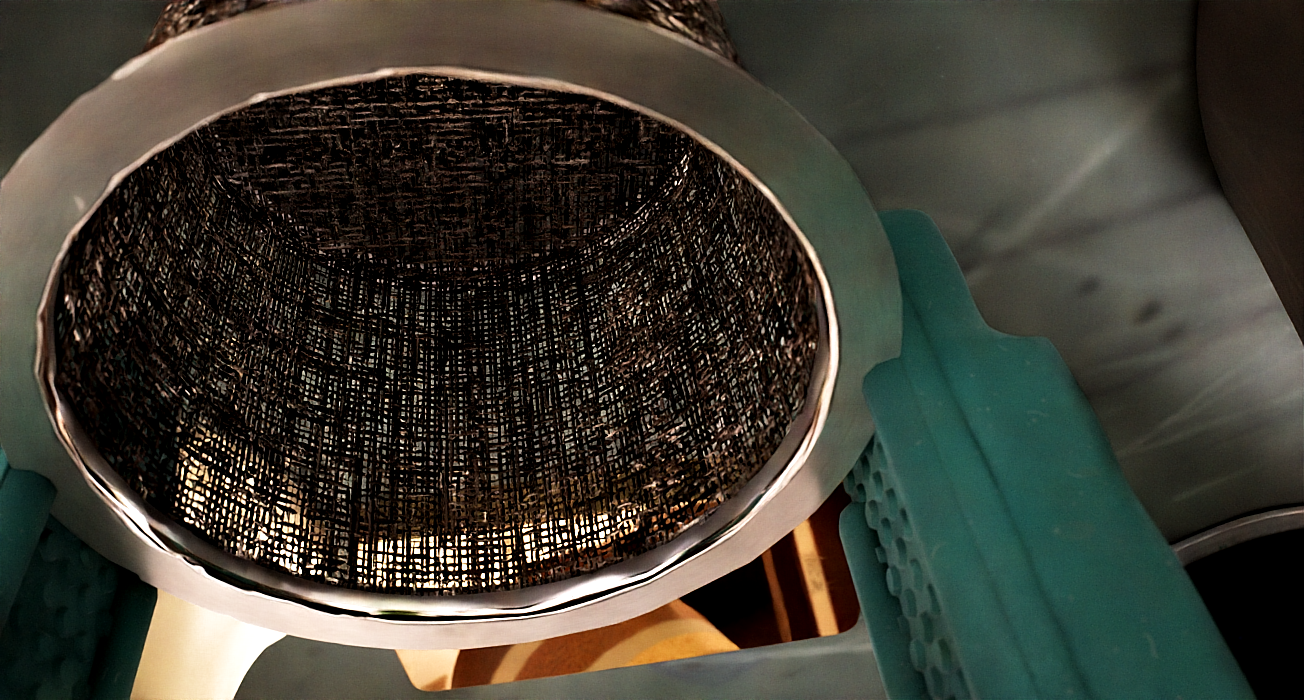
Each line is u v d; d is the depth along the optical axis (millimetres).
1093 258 168
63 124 62
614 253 145
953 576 71
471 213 142
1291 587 223
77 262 88
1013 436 79
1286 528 234
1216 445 214
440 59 63
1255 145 122
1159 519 233
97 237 94
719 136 70
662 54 65
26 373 77
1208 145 148
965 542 73
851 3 130
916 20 133
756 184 73
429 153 133
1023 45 137
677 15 85
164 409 104
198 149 128
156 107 63
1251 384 200
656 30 64
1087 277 171
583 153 137
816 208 75
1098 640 64
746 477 106
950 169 151
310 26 60
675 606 210
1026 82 141
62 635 89
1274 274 133
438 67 64
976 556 71
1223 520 239
